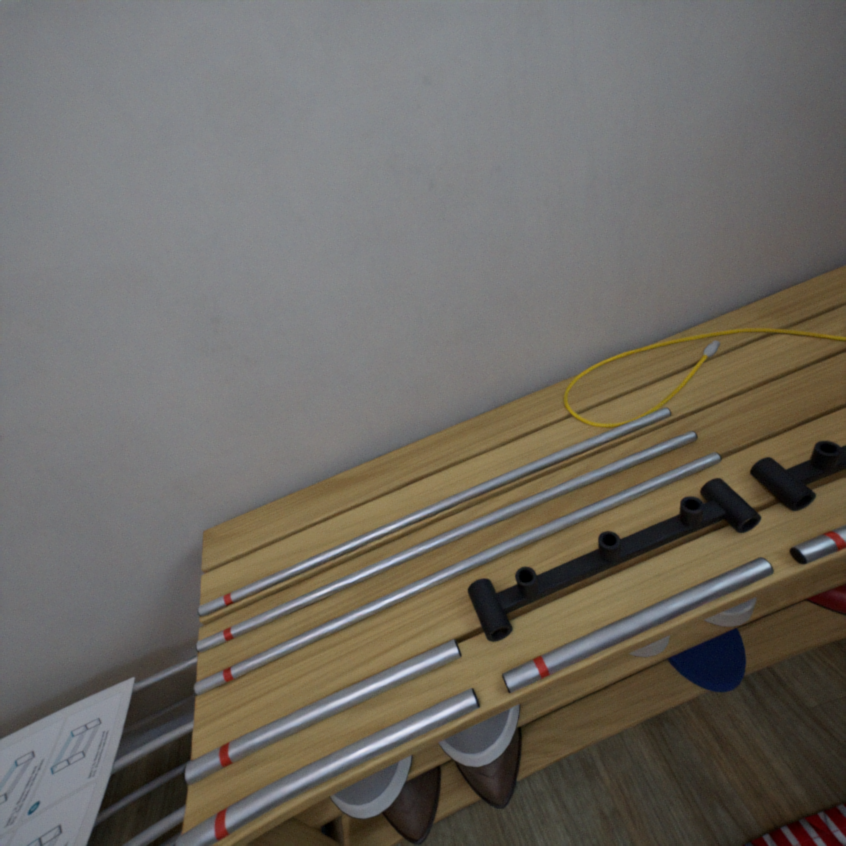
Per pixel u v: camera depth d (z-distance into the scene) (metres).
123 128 0.433
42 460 0.584
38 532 0.638
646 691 0.759
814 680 0.807
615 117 0.551
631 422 0.626
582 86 0.522
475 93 0.496
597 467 0.605
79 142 0.431
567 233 0.614
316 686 0.504
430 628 0.516
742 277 0.742
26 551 0.649
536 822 0.761
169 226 0.483
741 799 0.737
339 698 0.475
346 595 0.565
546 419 0.677
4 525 0.618
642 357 0.718
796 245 0.736
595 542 0.539
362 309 0.590
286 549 0.629
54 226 0.459
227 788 0.463
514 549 0.548
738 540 0.507
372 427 0.699
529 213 0.584
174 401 0.589
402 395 0.682
